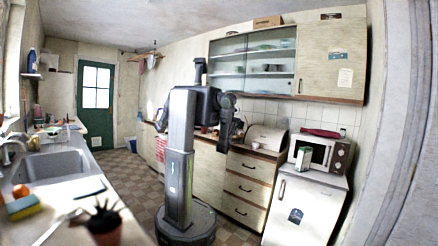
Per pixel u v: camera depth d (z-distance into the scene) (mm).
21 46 897
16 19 785
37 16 1277
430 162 464
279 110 1670
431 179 456
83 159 875
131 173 2482
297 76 1265
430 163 464
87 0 1355
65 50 2429
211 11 1688
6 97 850
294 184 1064
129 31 2302
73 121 1795
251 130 1555
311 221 976
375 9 754
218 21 1923
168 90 3007
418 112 518
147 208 1693
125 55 3401
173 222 1180
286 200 1103
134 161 2985
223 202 1622
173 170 1112
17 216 293
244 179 1443
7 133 672
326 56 1094
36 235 277
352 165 1164
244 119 1965
